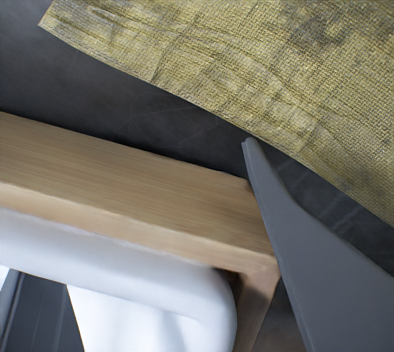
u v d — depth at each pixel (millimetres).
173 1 160
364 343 103
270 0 157
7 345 140
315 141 176
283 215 133
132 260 150
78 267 145
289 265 122
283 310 220
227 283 155
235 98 173
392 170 179
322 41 161
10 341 141
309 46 162
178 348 172
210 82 172
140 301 146
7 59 180
